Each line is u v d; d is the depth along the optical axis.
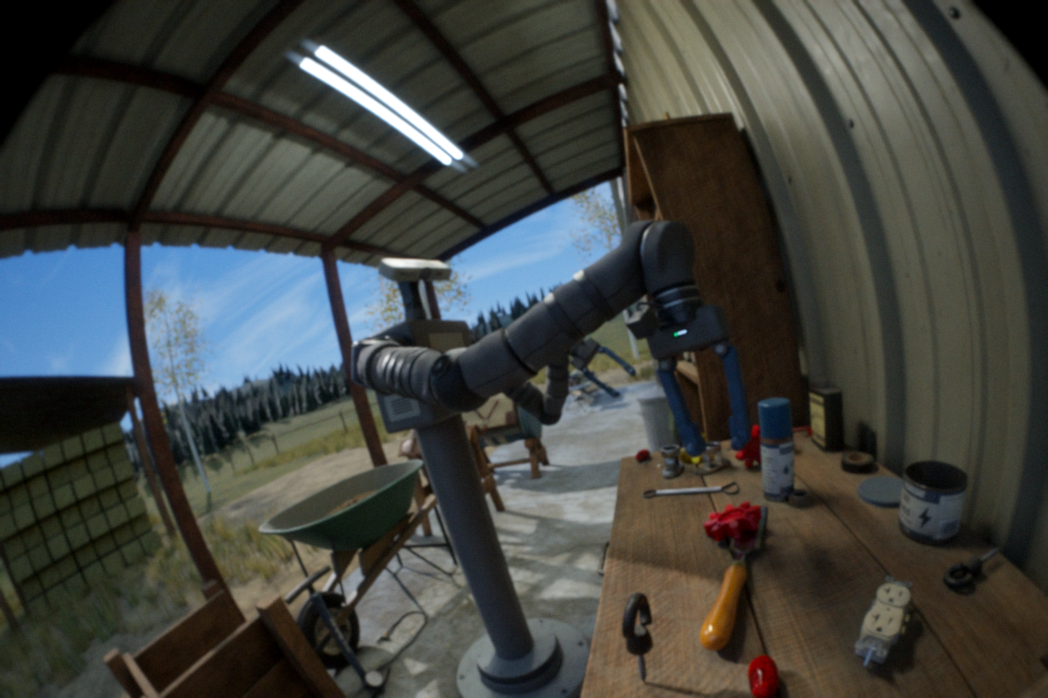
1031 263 0.094
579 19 1.052
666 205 0.733
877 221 0.340
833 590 0.282
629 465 0.815
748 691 0.222
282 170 1.398
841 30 0.159
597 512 2.570
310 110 1.090
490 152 2.229
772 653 0.248
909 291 0.330
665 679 0.265
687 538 0.471
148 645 0.745
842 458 0.500
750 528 0.412
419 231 3.069
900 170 0.240
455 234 3.482
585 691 0.276
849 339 0.551
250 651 0.875
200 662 0.693
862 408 0.548
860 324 0.491
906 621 0.186
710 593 0.353
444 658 1.442
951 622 0.165
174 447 32.948
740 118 0.623
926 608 0.197
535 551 2.244
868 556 0.299
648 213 1.214
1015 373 0.152
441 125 1.708
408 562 2.452
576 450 4.283
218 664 0.743
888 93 0.173
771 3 0.227
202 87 0.541
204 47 0.377
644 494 0.647
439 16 0.839
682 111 0.999
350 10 0.621
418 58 1.075
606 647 0.323
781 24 0.249
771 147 0.556
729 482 0.595
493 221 3.535
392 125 1.520
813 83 0.289
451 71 1.255
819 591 0.290
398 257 3.294
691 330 0.394
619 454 3.738
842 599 0.266
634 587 0.404
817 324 0.664
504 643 1.177
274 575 2.602
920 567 0.242
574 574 1.899
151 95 0.384
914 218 0.259
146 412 1.052
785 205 0.605
